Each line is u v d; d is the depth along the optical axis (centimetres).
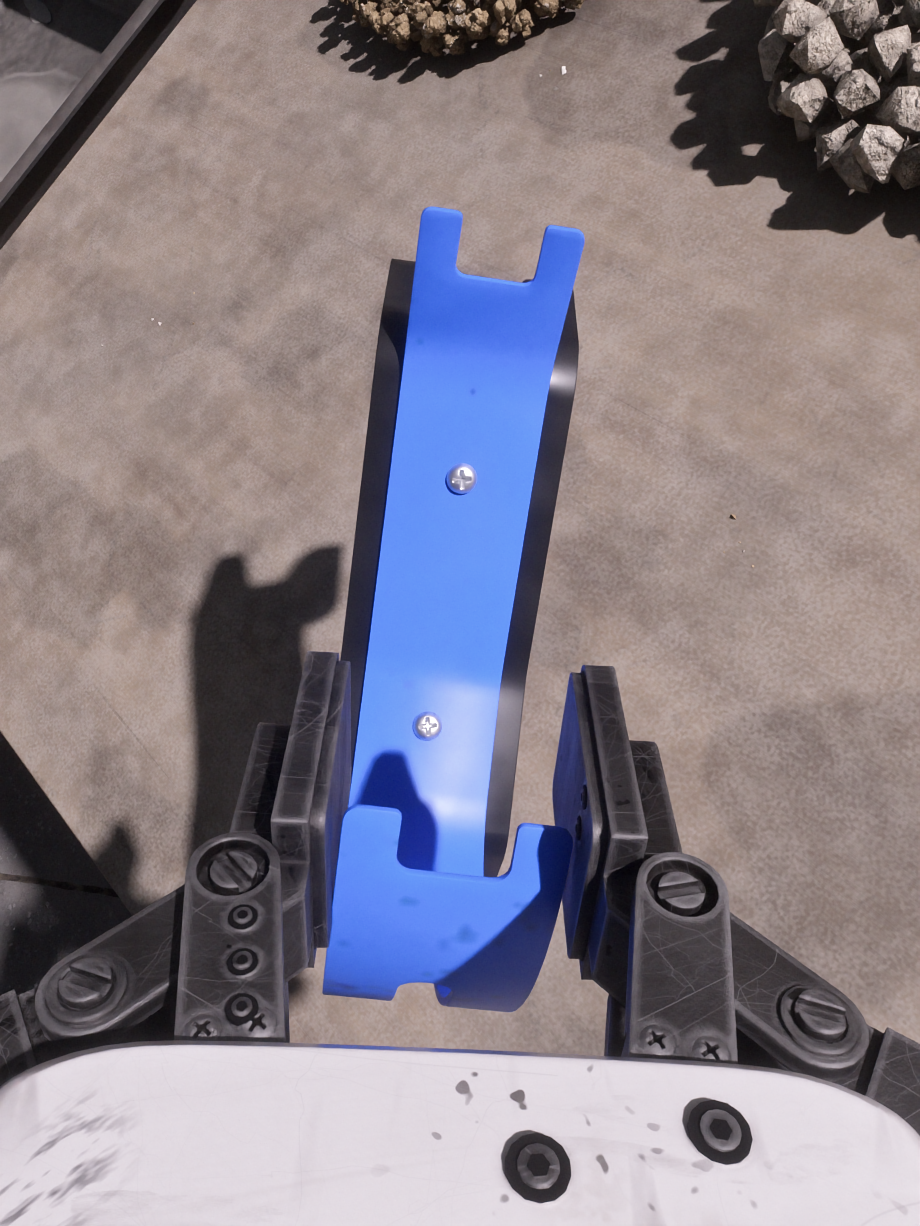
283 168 58.4
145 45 109.9
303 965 14.2
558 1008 36.0
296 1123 9.5
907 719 34.2
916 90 38.2
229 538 50.4
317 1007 39.9
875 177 39.2
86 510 55.7
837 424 38.8
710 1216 9.0
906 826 33.2
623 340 44.3
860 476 37.8
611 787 14.2
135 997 12.0
